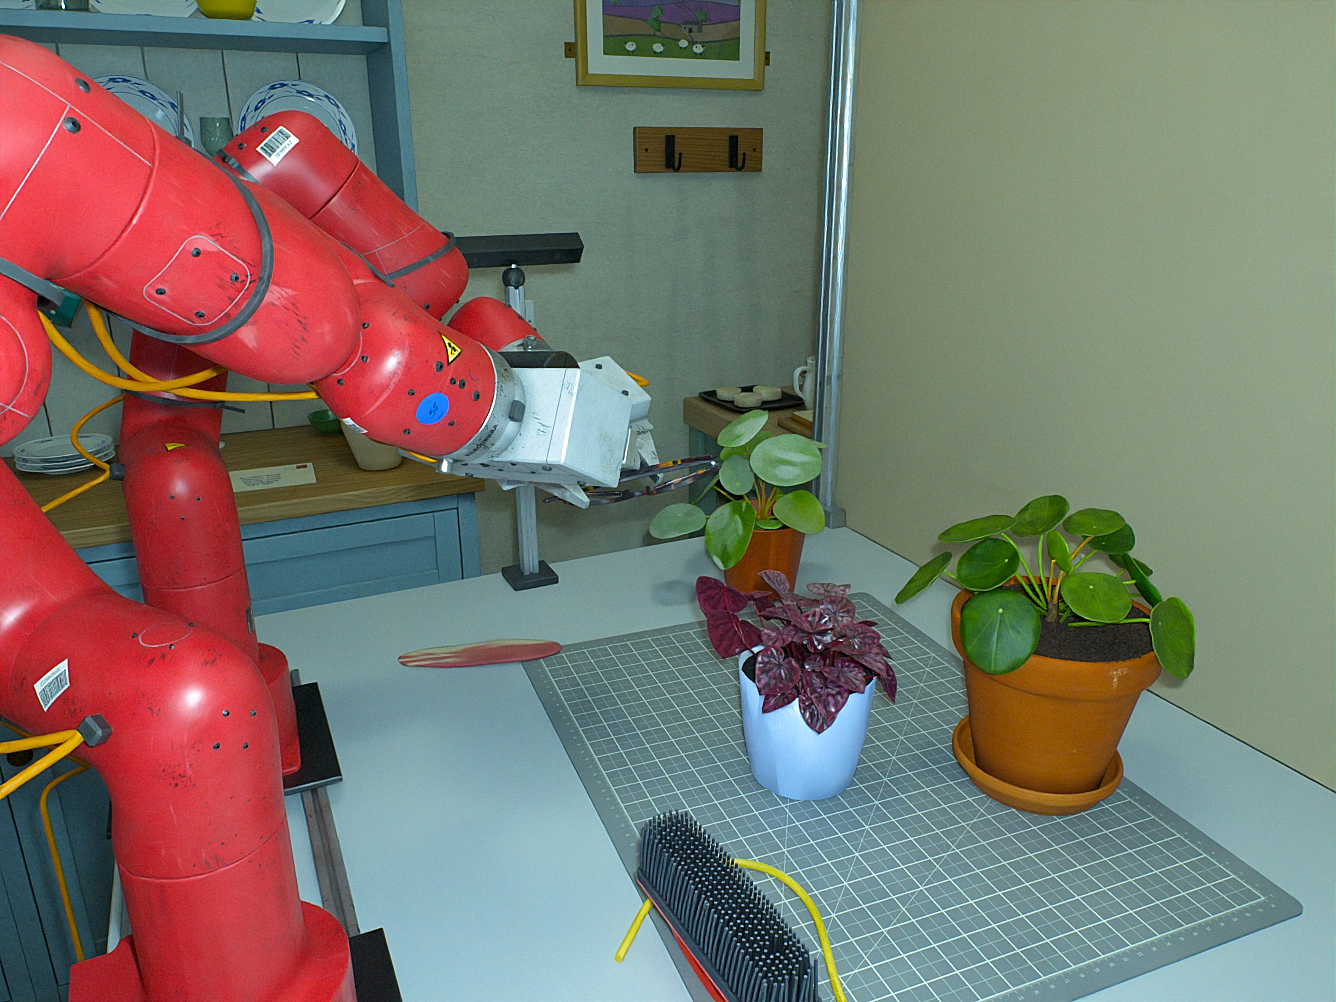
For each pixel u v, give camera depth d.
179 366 0.850
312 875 0.754
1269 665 0.886
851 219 1.349
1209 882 0.738
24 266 0.357
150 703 0.439
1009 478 1.147
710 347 2.230
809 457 1.154
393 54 1.545
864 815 0.816
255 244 0.429
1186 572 0.950
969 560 0.805
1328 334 0.798
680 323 2.179
